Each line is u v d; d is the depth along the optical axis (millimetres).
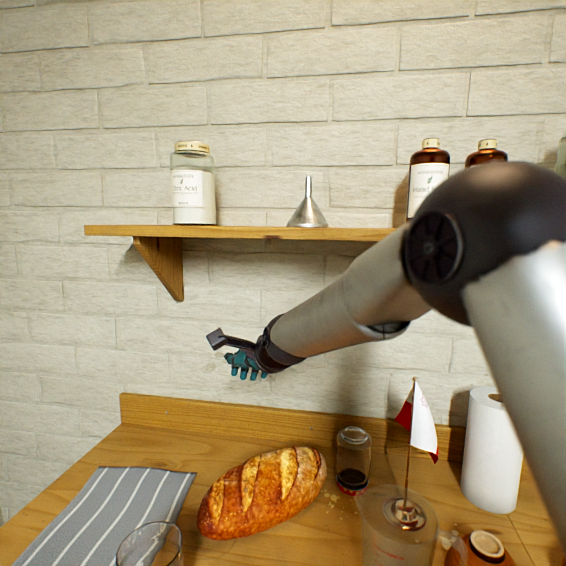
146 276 978
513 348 160
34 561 617
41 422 1128
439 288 195
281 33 820
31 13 907
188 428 1015
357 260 293
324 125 838
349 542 667
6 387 1129
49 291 1041
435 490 800
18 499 1202
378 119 813
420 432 697
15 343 1094
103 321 1027
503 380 164
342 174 845
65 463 1145
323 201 868
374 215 850
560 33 727
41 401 1119
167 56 868
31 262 1034
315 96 826
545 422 148
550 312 153
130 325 1014
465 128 785
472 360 867
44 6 903
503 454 714
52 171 978
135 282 992
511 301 162
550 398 147
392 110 804
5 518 1227
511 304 162
